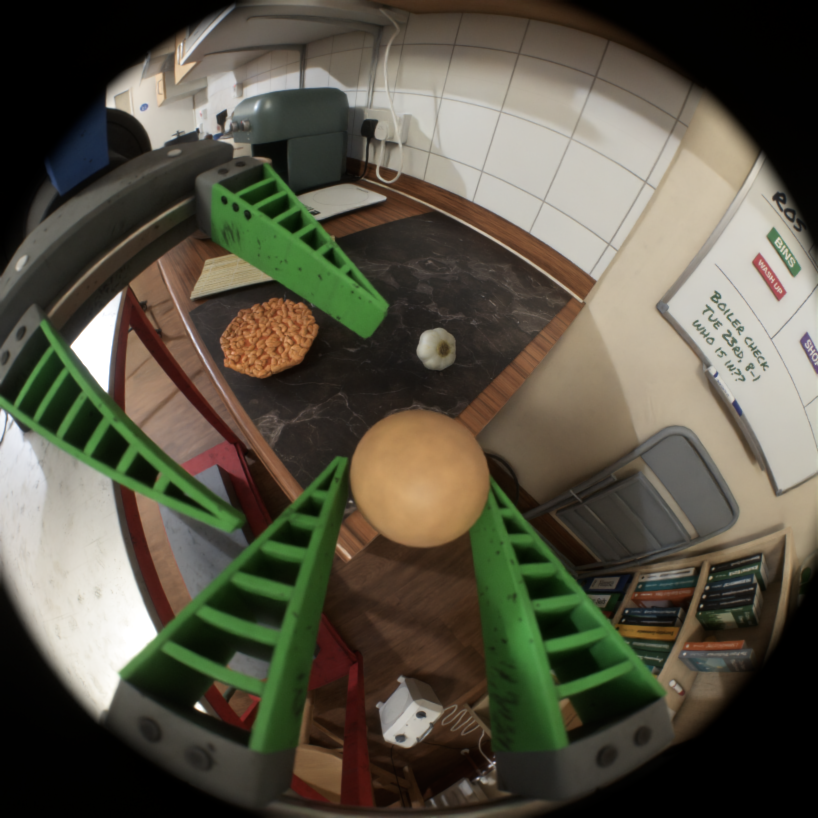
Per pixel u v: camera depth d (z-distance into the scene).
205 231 0.085
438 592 0.980
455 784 0.372
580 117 0.234
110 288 0.062
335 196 0.525
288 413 0.283
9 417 0.150
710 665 0.179
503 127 0.341
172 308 1.464
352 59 0.337
